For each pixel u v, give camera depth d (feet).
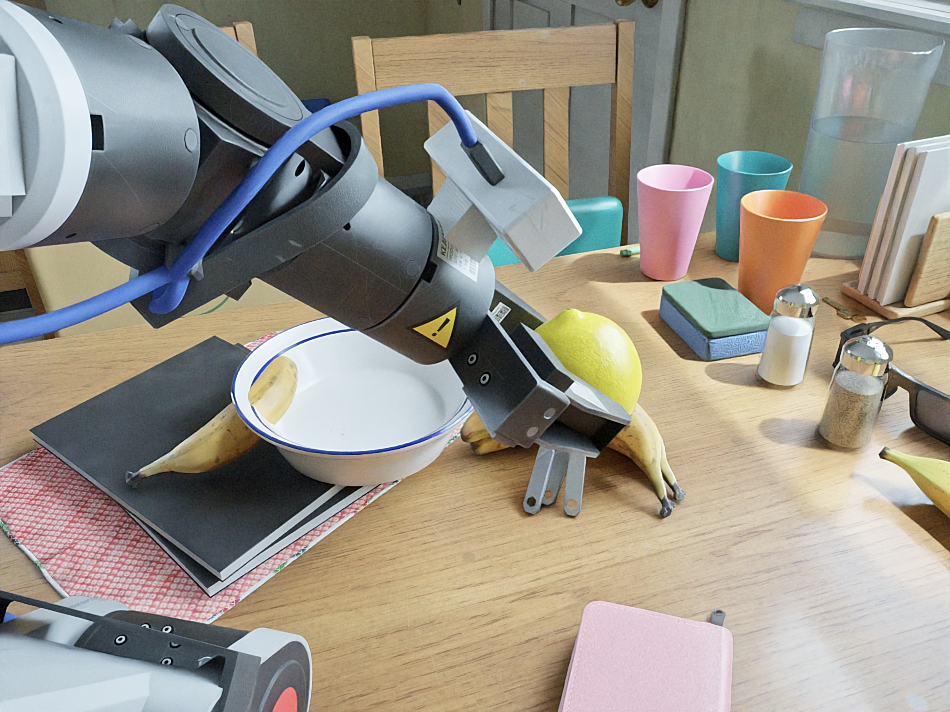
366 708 1.369
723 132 4.122
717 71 4.075
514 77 3.823
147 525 1.695
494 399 0.981
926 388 1.940
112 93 0.609
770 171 2.780
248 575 1.625
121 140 0.618
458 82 3.775
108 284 3.080
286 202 0.918
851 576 1.595
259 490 1.740
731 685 1.392
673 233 2.584
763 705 1.359
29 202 0.566
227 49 0.837
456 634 1.496
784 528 1.712
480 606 1.551
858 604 1.536
